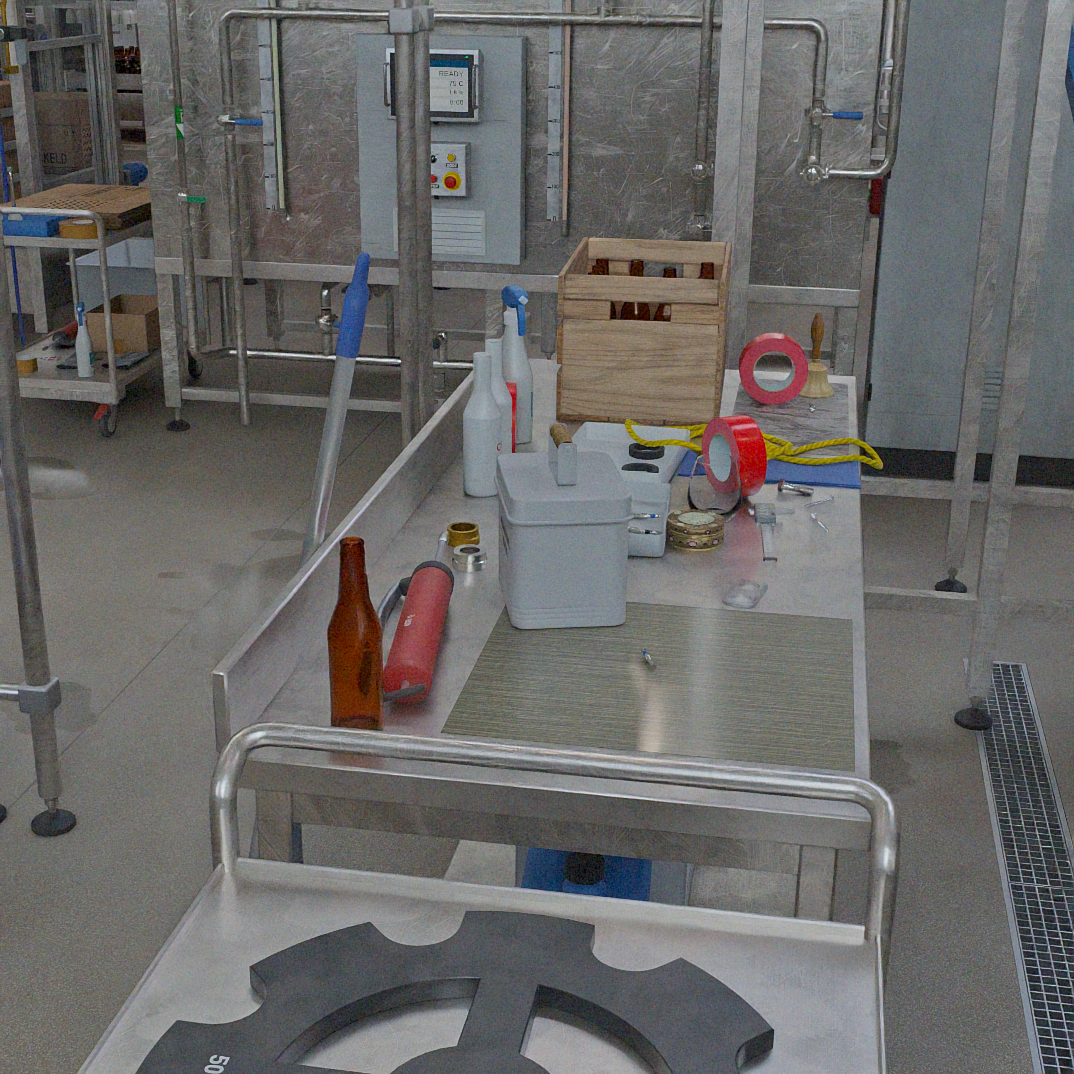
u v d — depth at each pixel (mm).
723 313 2837
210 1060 1192
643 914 1413
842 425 2931
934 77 5064
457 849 2894
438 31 5283
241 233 5645
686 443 2669
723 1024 1239
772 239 5326
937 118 5105
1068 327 5258
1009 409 3494
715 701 1855
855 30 5056
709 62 5027
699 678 1913
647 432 2789
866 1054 1238
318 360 5797
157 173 5623
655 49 5176
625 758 1430
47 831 3255
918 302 5316
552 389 3146
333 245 5602
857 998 1304
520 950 1327
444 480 2607
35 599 3105
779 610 2114
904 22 4882
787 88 5150
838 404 3065
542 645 1997
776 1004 1295
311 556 2012
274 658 1840
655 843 1710
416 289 4012
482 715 1814
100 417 5764
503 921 1366
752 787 1409
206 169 5585
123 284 6783
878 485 4475
